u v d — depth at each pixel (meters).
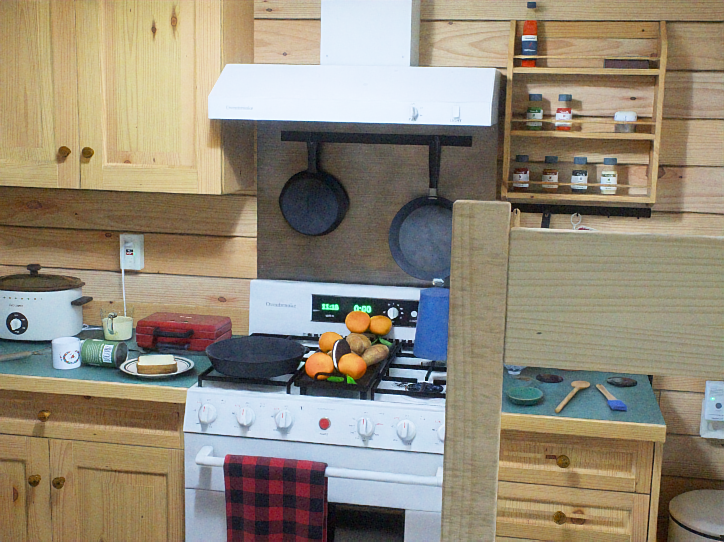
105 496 2.705
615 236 0.738
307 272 3.090
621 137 2.747
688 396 2.940
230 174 2.835
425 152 2.957
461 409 0.781
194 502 2.562
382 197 3.005
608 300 0.747
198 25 2.693
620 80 2.821
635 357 0.751
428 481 2.365
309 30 2.961
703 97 2.788
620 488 2.434
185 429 2.527
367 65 2.747
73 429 2.686
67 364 2.716
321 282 3.052
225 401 2.523
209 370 2.634
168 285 3.186
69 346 2.710
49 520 2.749
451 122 2.479
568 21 2.838
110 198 3.172
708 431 2.912
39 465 2.725
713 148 2.807
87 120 2.799
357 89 2.552
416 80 2.566
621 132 2.769
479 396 0.777
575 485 2.453
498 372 0.771
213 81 2.712
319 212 2.991
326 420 2.462
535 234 0.749
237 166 2.896
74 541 2.746
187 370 2.665
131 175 2.803
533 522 2.494
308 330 3.033
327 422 2.461
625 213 2.875
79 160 2.827
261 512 2.440
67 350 2.710
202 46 2.701
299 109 2.545
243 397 2.517
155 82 2.744
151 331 2.914
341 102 2.522
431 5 2.883
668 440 2.973
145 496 2.682
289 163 3.040
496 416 0.777
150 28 2.720
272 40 2.987
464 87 2.519
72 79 2.786
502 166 2.924
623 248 0.739
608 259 0.742
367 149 2.988
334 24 2.744
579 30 2.807
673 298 0.738
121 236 3.150
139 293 3.210
